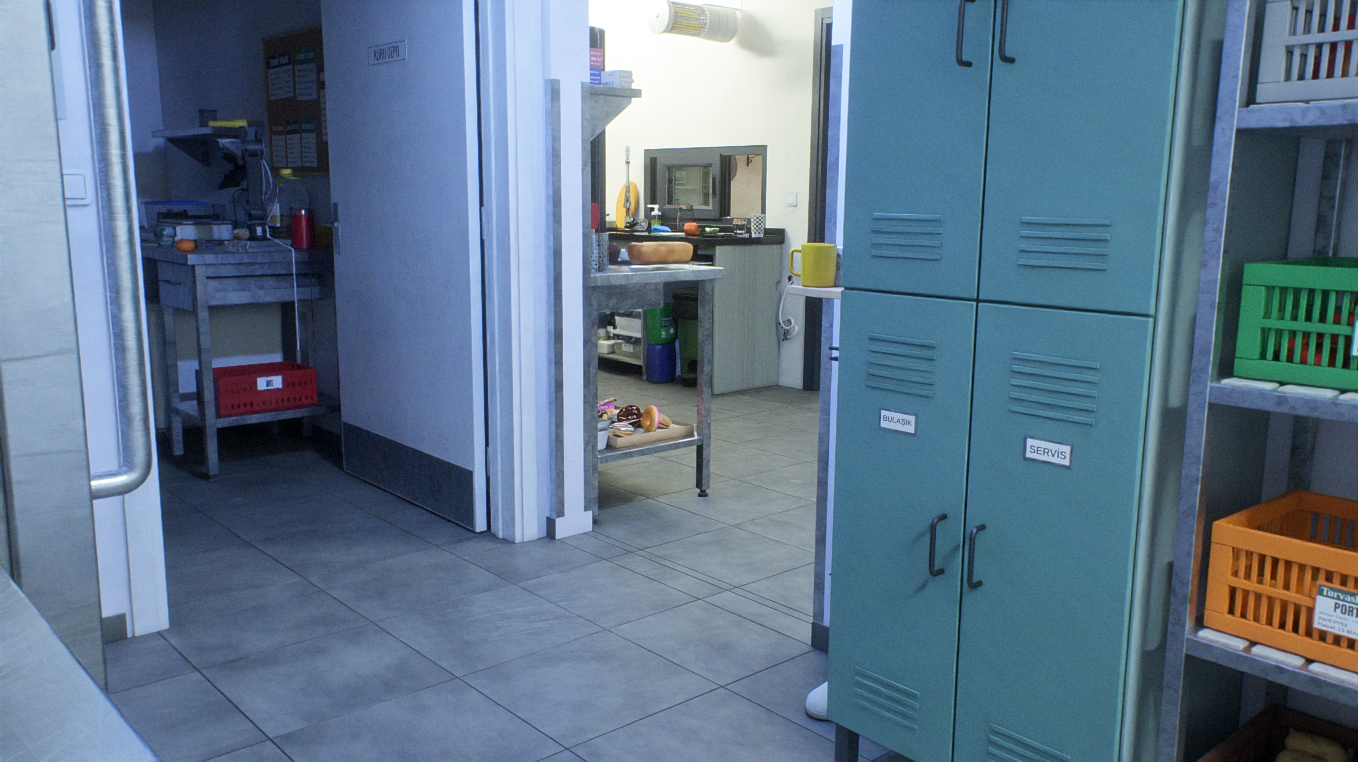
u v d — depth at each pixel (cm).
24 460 80.9
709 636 289.6
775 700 253.8
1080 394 169.6
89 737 52.9
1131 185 160.4
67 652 62.4
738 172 1012.1
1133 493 165.3
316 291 457.7
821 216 629.4
